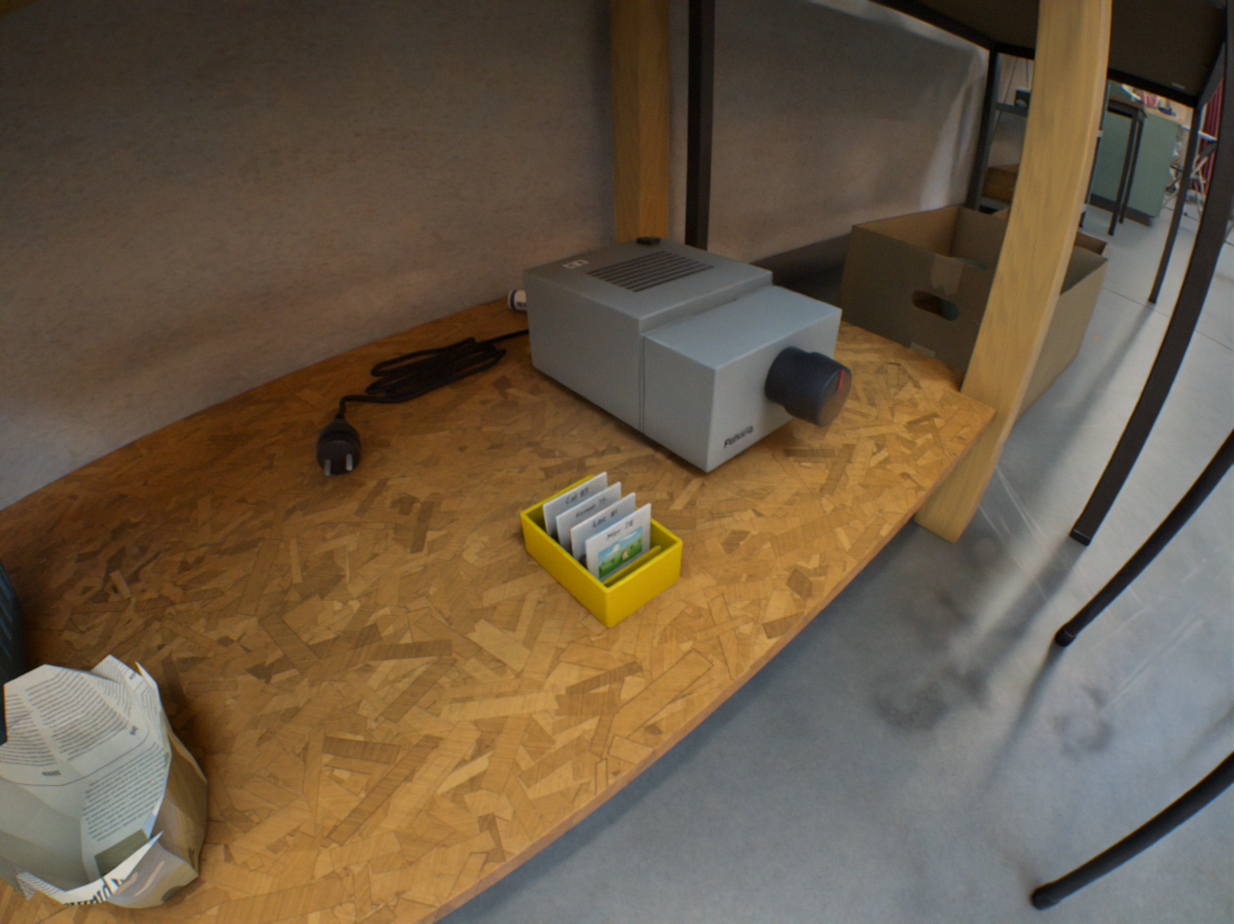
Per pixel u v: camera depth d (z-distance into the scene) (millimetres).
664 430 464
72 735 226
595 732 289
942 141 1589
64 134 377
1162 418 847
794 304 480
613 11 668
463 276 793
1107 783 372
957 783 407
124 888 160
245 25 451
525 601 362
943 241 1174
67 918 161
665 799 424
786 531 406
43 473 503
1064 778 388
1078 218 418
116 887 147
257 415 557
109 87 387
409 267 733
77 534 408
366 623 347
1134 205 2586
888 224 995
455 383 590
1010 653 505
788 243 1272
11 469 470
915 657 516
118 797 231
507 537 409
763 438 498
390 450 498
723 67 903
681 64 846
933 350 891
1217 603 502
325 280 664
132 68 394
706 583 370
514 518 425
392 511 433
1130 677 454
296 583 373
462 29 610
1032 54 1338
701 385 408
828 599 368
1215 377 996
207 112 476
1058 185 389
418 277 748
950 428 504
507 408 547
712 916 346
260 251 593
